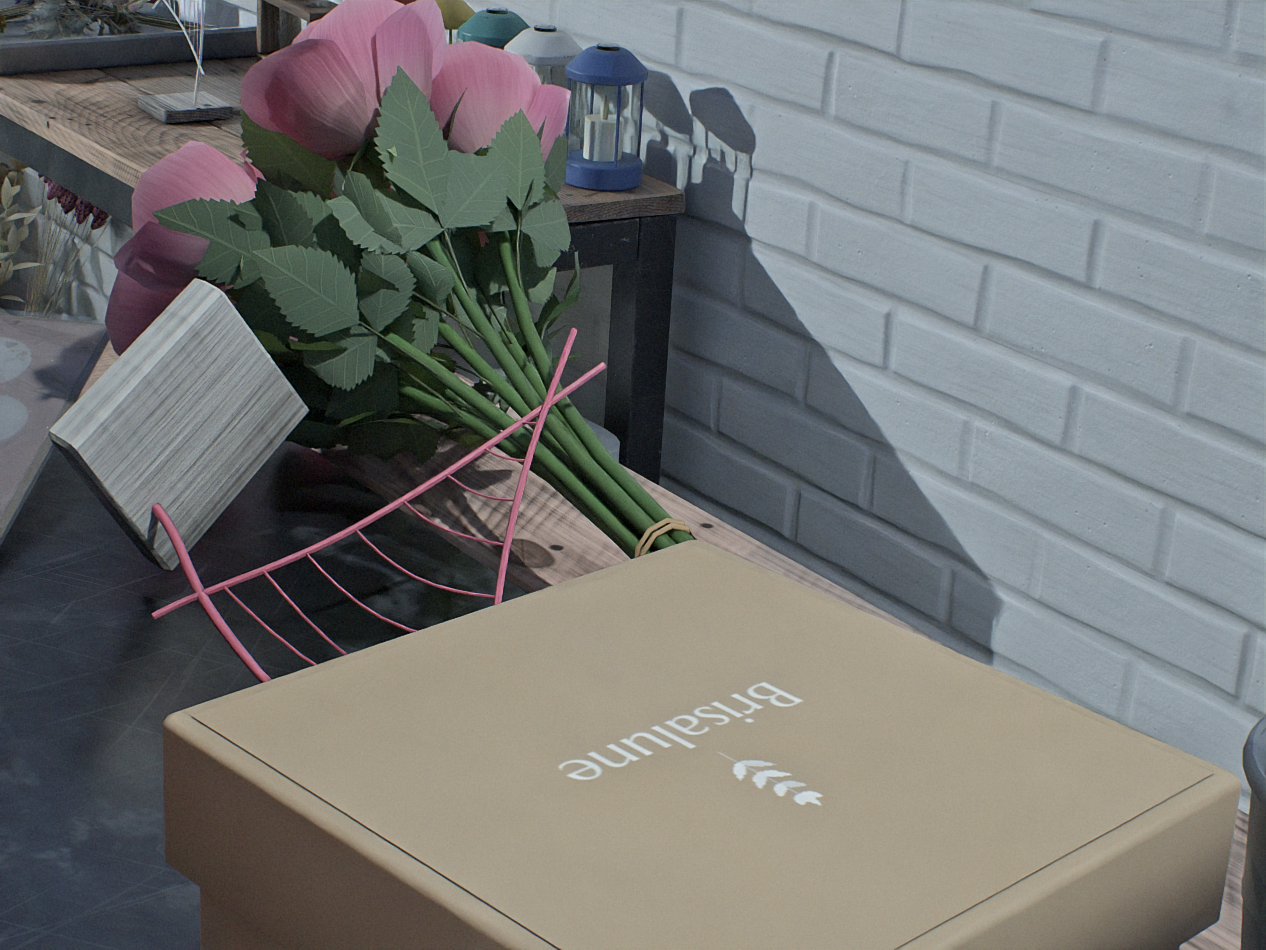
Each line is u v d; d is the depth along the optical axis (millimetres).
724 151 2029
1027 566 1802
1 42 2451
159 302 821
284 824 391
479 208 765
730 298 2057
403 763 402
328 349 758
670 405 2159
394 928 374
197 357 710
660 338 2084
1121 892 394
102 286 3235
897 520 1920
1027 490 1788
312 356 760
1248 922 482
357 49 765
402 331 753
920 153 1827
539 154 800
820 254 1942
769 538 2070
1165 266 1634
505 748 409
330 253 756
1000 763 415
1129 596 1715
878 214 1879
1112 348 1690
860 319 1913
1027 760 416
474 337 2429
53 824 598
